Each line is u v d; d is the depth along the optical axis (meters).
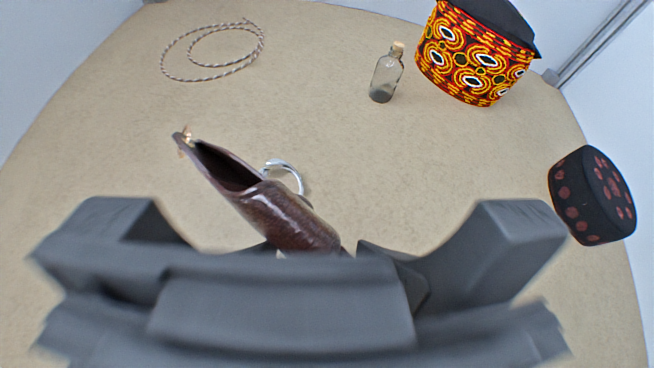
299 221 0.114
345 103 0.359
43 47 0.260
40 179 0.240
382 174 0.312
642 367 0.211
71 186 0.245
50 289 0.186
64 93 0.314
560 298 0.262
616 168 0.299
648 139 0.291
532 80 0.521
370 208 0.290
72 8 0.287
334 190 0.294
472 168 0.339
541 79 0.541
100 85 0.329
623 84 0.341
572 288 0.270
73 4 0.286
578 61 0.440
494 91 0.365
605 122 0.397
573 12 0.366
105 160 0.270
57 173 0.249
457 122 0.378
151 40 0.395
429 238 0.282
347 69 0.397
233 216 0.265
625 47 0.323
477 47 0.309
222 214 0.264
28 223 0.210
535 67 0.538
